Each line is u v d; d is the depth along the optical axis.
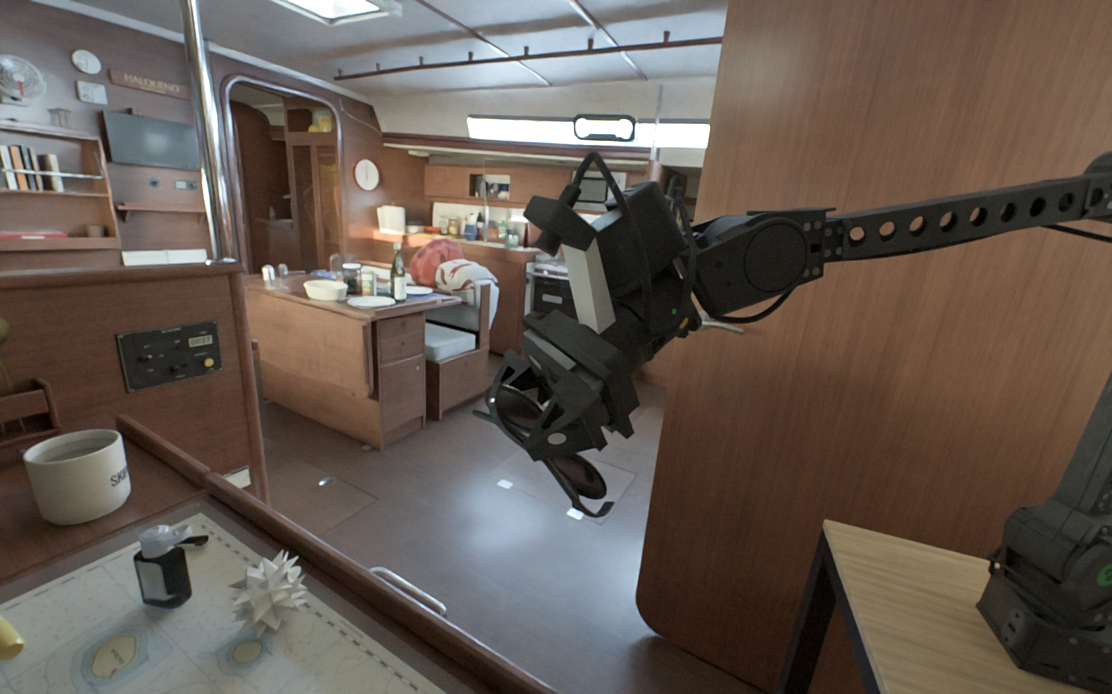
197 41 0.814
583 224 0.275
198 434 0.944
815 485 1.054
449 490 1.991
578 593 1.507
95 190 2.545
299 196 4.350
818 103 0.902
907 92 0.833
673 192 3.169
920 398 0.920
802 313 0.993
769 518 1.123
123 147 2.559
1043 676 0.516
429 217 4.797
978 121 0.795
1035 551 0.507
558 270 3.406
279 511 1.774
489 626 1.362
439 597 1.447
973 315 0.853
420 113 3.809
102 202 2.533
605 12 1.982
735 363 1.085
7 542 0.505
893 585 0.634
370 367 2.028
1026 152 0.774
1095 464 0.475
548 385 0.353
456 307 2.855
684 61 2.438
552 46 2.426
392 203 4.199
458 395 2.721
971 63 0.785
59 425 0.722
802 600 0.811
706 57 2.355
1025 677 0.513
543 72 2.854
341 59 2.980
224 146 3.046
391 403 2.252
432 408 2.621
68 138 2.415
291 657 0.405
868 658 0.542
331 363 2.153
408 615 0.433
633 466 2.307
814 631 0.784
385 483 2.003
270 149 4.647
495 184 4.378
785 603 1.147
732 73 0.964
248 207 4.564
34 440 0.698
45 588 0.452
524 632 1.352
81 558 0.492
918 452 0.941
